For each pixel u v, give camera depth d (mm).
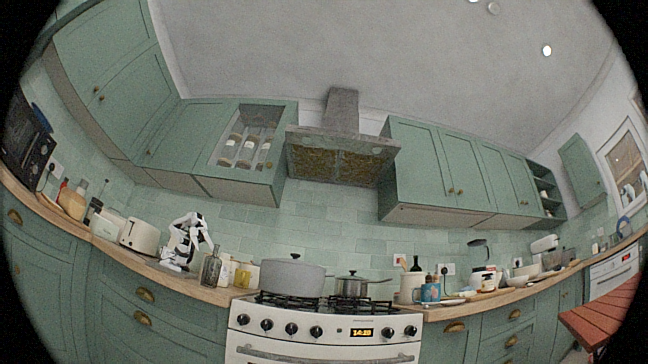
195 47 1193
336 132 987
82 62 287
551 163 1417
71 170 531
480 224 1241
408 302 742
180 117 1198
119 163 950
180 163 997
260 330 453
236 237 1145
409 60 1253
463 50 1039
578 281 507
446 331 476
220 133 1129
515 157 1364
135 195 1173
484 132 1724
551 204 1270
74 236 347
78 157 584
